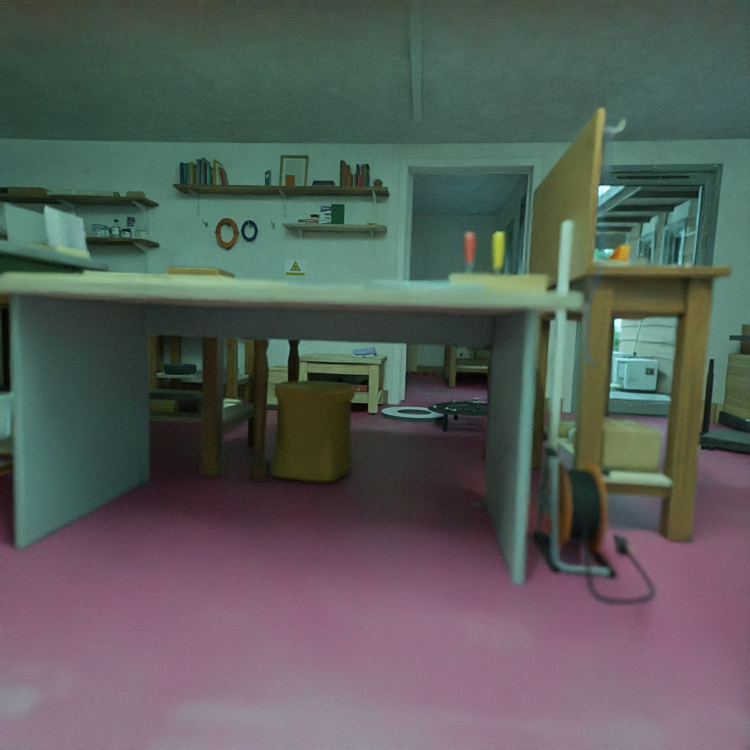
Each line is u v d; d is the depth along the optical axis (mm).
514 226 5916
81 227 1971
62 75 3659
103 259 4637
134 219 4481
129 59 3437
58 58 3480
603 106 3691
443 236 7507
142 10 137
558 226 1975
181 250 4561
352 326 1965
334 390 2163
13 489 1991
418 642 1096
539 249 2291
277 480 2187
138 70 3543
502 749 832
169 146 4493
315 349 4521
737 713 940
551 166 4205
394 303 1283
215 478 2190
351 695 936
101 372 1801
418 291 1274
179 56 3373
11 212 1826
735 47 3096
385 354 4465
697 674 1038
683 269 1587
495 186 6015
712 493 2232
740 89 3473
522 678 998
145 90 3765
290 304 1547
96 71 3586
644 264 1632
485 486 2000
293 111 3916
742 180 4083
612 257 1856
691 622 1221
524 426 1326
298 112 3925
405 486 2160
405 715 893
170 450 2641
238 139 4376
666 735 879
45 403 1547
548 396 4362
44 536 1571
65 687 943
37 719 870
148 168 4527
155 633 1103
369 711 899
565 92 3548
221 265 4538
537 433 2483
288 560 1451
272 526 1690
